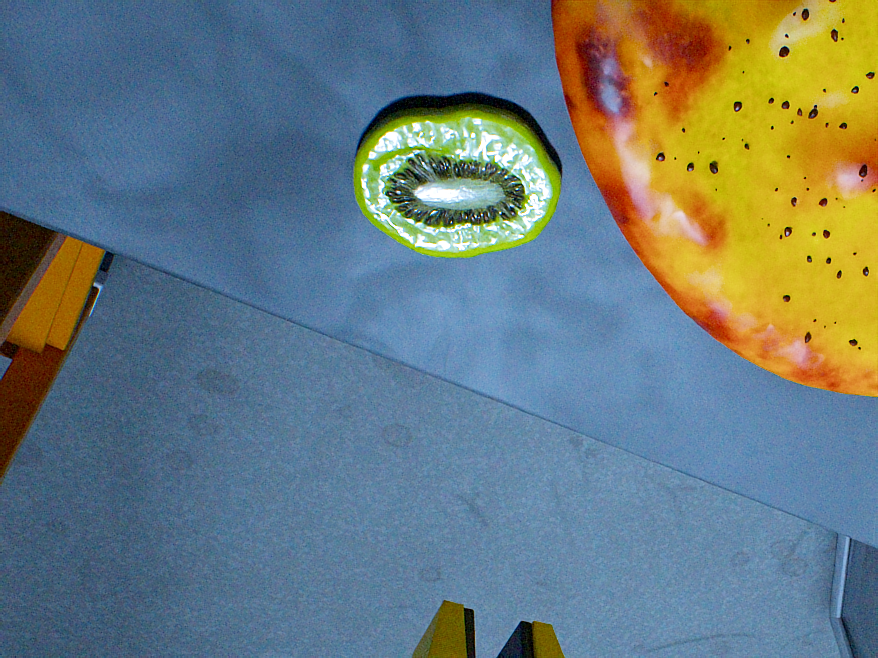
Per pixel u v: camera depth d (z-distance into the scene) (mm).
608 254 295
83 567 1332
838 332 304
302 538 1368
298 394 1229
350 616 1473
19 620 1367
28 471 1228
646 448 342
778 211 280
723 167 268
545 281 297
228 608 1421
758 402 339
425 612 1495
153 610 1399
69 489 1254
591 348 314
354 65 250
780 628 1664
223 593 1403
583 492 1407
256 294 283
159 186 260
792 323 298
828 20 252
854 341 306
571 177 278
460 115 257
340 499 1339
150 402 1200
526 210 276
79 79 241
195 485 1284
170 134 253
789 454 355
